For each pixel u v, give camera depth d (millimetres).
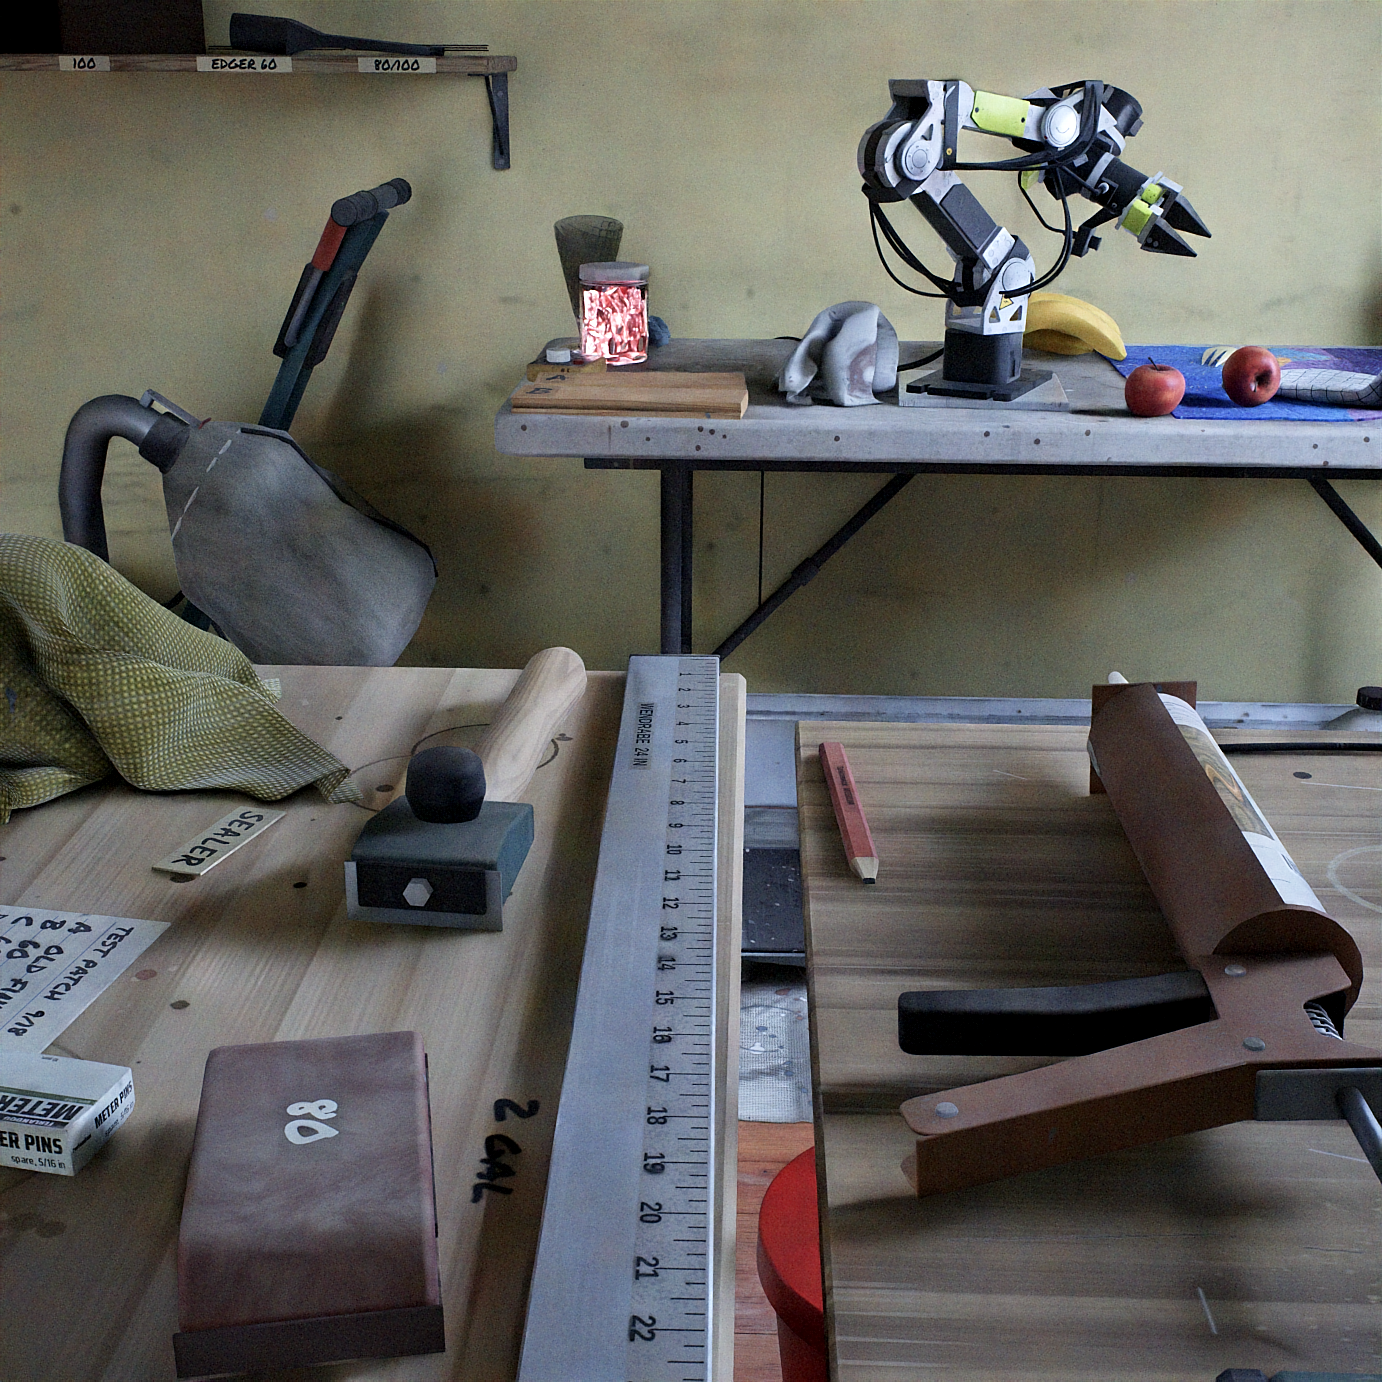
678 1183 522
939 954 679
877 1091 590
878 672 2718
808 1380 1302
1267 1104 541
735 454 1958
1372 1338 478
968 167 1936
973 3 2377
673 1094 566
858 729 904
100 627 831
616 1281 480
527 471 2629
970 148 2443
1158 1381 462
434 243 2517
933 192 1961
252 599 2139
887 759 866
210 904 716
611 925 675
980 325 2042
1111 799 774
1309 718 2691
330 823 791
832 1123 572
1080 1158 533
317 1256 465
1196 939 620
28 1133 539
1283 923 598
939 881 739
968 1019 582
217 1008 638
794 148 2452
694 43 2409
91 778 808
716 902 696
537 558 2676
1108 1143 534
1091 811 808
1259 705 2701
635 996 624
